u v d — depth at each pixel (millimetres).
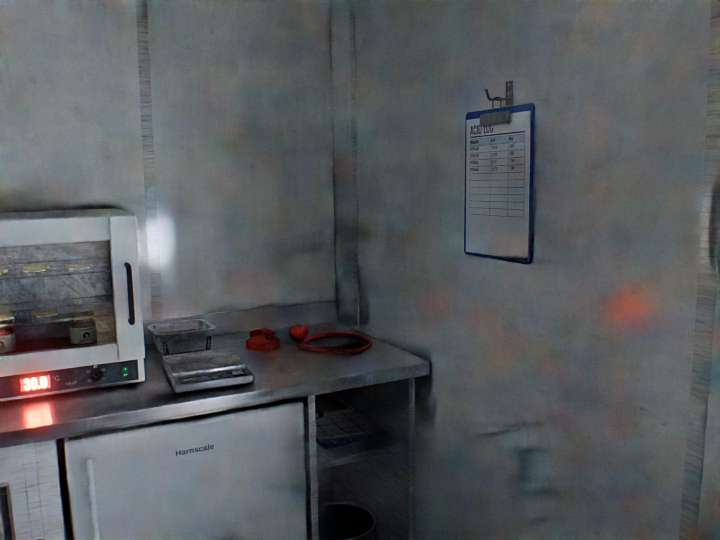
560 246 1276
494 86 1414
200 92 1956
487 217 1416
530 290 1363
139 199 1914
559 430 1316
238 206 2054
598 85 1158
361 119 1979
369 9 1881
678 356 1053
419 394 1799
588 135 1189
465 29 1488
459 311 1599
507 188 1350
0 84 1712
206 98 1967
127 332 1494
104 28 1812
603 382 1202
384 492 1929
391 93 1808
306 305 2185
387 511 1921
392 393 1838
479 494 1581
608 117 1144
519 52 1334
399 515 1856
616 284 1158
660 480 1101
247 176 2055
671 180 1040
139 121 1887
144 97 1884
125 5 1829
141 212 1921
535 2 1280
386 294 1924
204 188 1998
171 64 1908
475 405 1569
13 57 1717
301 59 2089
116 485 1414
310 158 2145
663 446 1092
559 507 1331
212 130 1987
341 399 2155
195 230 2001
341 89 2085
